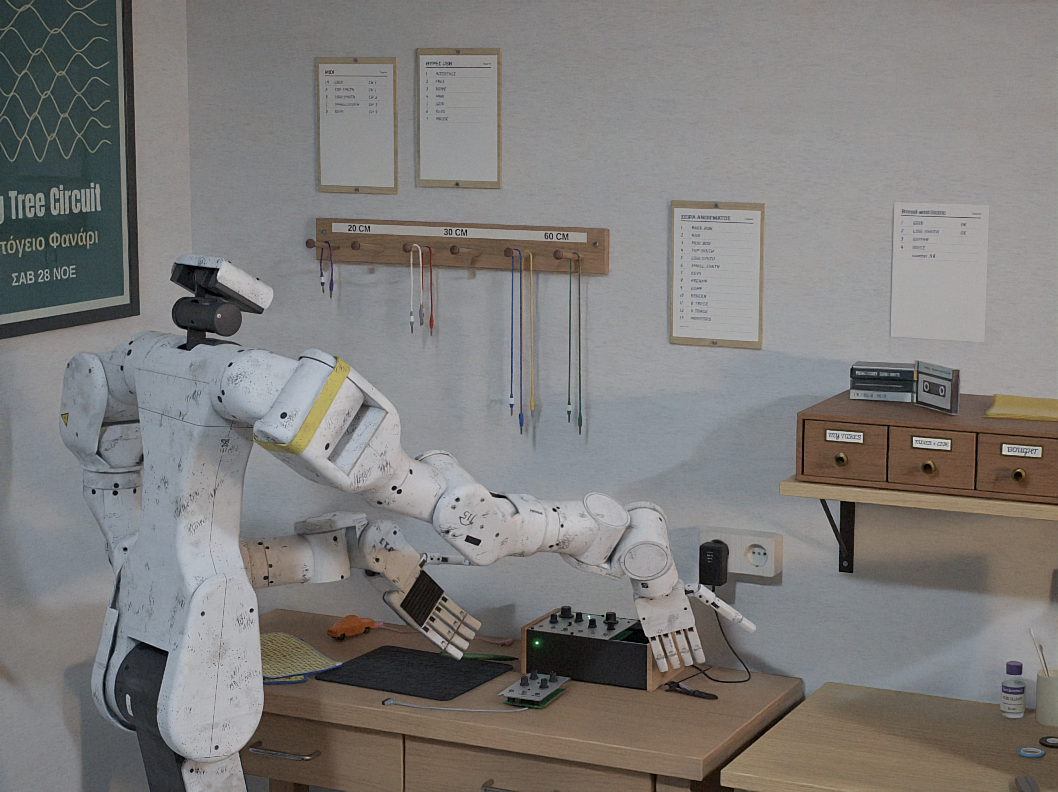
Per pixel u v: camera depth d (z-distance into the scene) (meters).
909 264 3.254
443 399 3.651
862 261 3.288
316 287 3.732
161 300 3.765
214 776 2.969
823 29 3.264
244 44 3.728
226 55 3.747
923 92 3.209
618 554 3.135
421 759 3.248
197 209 3.820
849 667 3.392
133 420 3.139
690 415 3.452
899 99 3.227
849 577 3.370
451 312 3.620
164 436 2.916
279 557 3.204
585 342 3.517
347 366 2.776
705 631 3.494
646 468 3.500
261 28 3.708
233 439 2.899
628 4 3.399
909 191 3.240
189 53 3.781
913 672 3.345
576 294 3.512
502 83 3.517
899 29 3.212
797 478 3.074
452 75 3.550
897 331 3.278
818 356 3.341
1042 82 3.129
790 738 3.105
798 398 3.366
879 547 3.341
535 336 3.556
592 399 3.526
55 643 3.559
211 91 3.772
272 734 3.365
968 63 3.173
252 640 2.920
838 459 3.030
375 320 3.689
